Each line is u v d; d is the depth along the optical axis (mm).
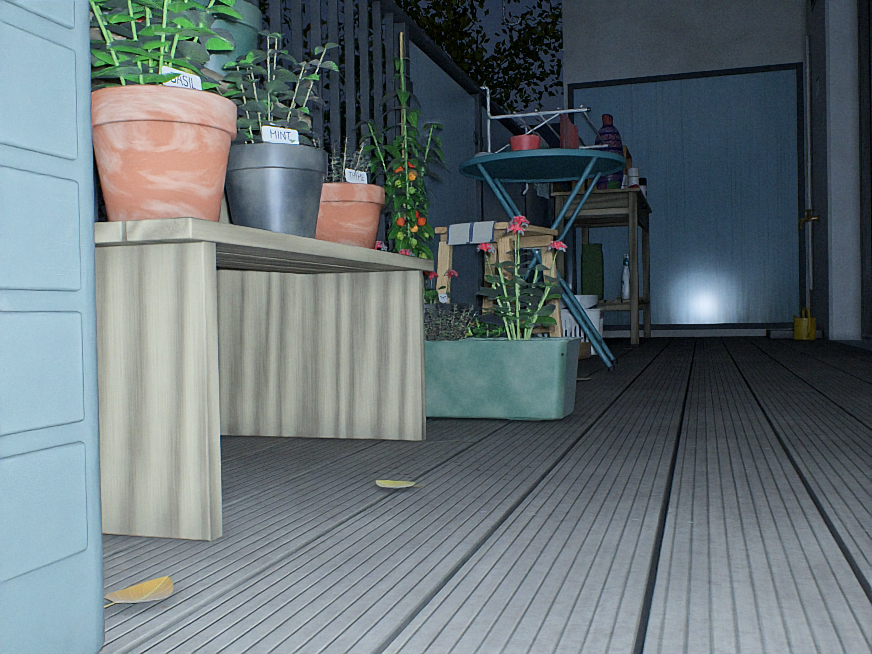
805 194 5771
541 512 841
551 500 894
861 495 889
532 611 564
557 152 2702
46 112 429
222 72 1258
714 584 612
